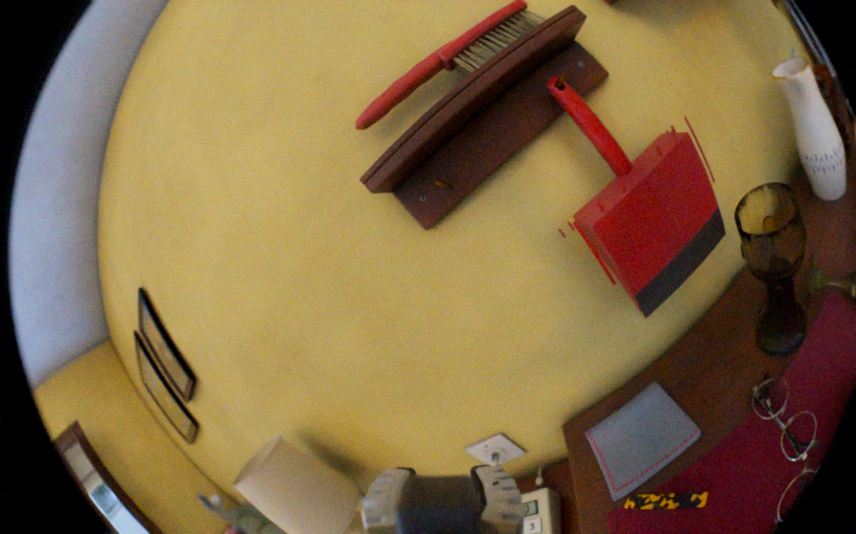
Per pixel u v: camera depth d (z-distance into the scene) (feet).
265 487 0.925
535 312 1.078
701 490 0.315
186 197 1.283
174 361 1.799
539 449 1.268
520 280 1.057
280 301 1.290
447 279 1.105
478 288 1.093
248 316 1.376
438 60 0.779
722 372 0.608
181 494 2.603
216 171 1.187
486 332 1.133
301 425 1.562
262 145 1.101
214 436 2.221
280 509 0.885
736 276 0.850
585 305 1.036
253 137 1.100
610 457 0.750
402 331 1.198
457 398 1.246
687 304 0.945
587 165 0.910
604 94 0.824
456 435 1.318
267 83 1.020
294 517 0.890
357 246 1.136
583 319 1.051
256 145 1.107
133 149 1.362
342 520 1.014
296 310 1.282
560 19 0.601
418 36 0.881
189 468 3.548
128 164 1.426
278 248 1.213
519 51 0.655
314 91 1.001
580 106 0.724
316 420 1.502
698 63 0.651
